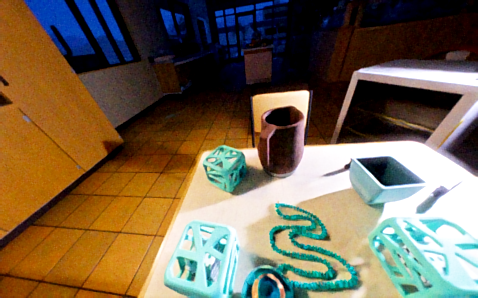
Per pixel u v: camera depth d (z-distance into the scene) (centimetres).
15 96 114.7
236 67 702.0
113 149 190.2
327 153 48.4
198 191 42.1
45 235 116.5
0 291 90.0
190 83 422.9
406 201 33.0
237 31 783.9
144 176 158.5
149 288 26.1
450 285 16.4
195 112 292.6
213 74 608.1
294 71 484.6
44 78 130.5
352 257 26.2
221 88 419.2
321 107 243.5
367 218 31.1
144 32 322.2
